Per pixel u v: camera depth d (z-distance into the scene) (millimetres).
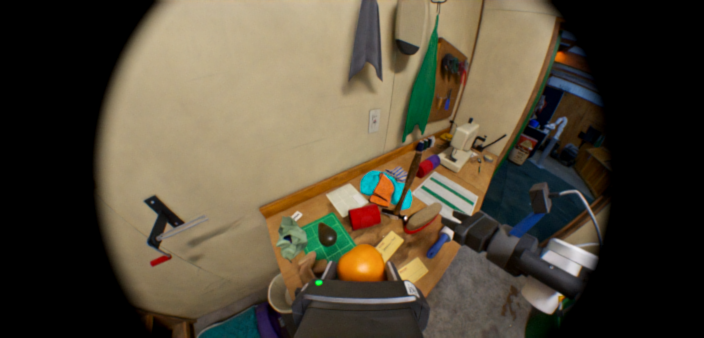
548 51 431
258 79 302
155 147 203
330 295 90
